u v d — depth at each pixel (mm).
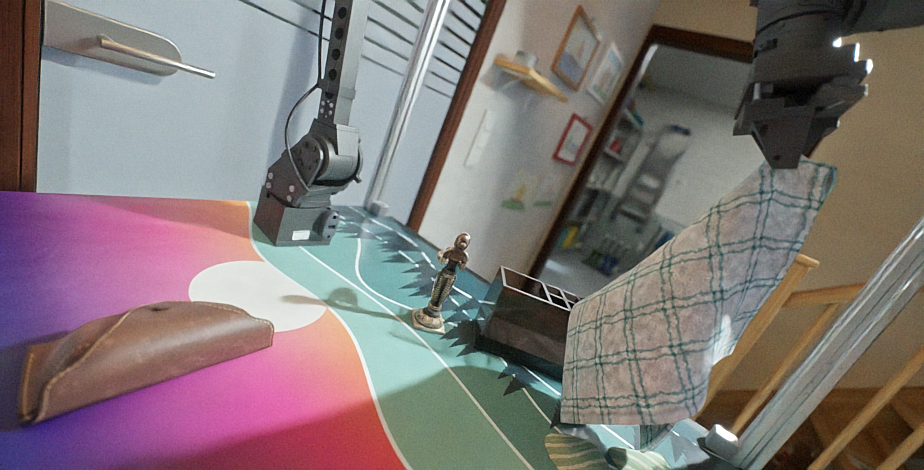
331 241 665
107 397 269
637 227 5312
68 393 246
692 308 334
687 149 4884
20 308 318
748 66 3380
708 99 4781
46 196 472
